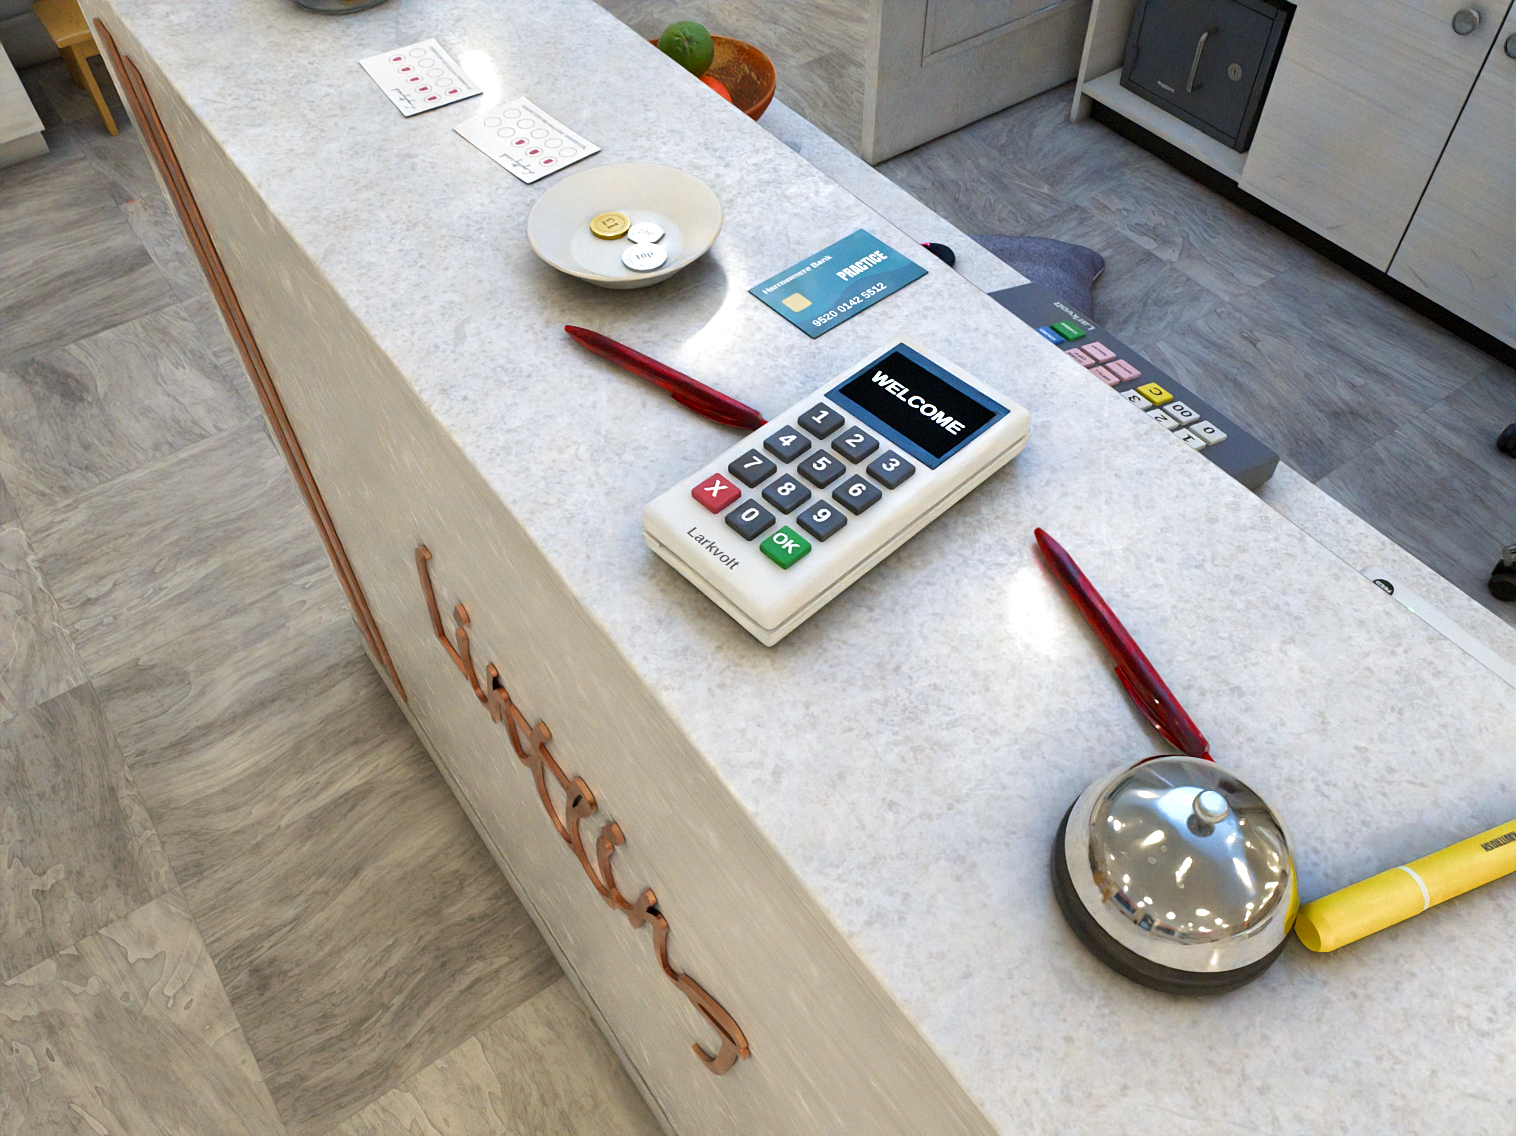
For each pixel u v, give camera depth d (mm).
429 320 657
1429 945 430
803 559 507
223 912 1634
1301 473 2110
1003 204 2627
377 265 689
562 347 641
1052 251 2336
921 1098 478
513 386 623
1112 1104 398
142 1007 1554
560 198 692
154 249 2576
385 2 887
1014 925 437
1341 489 2085
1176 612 524
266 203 731
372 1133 1454
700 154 754
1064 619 523
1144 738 485
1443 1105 396
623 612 529
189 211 1104
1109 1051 408
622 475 581
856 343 639
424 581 951
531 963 1582
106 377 2321
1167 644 514
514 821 1263
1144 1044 410
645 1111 1464
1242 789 421
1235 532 552
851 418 560
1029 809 466
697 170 743
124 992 1567
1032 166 2716
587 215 698
